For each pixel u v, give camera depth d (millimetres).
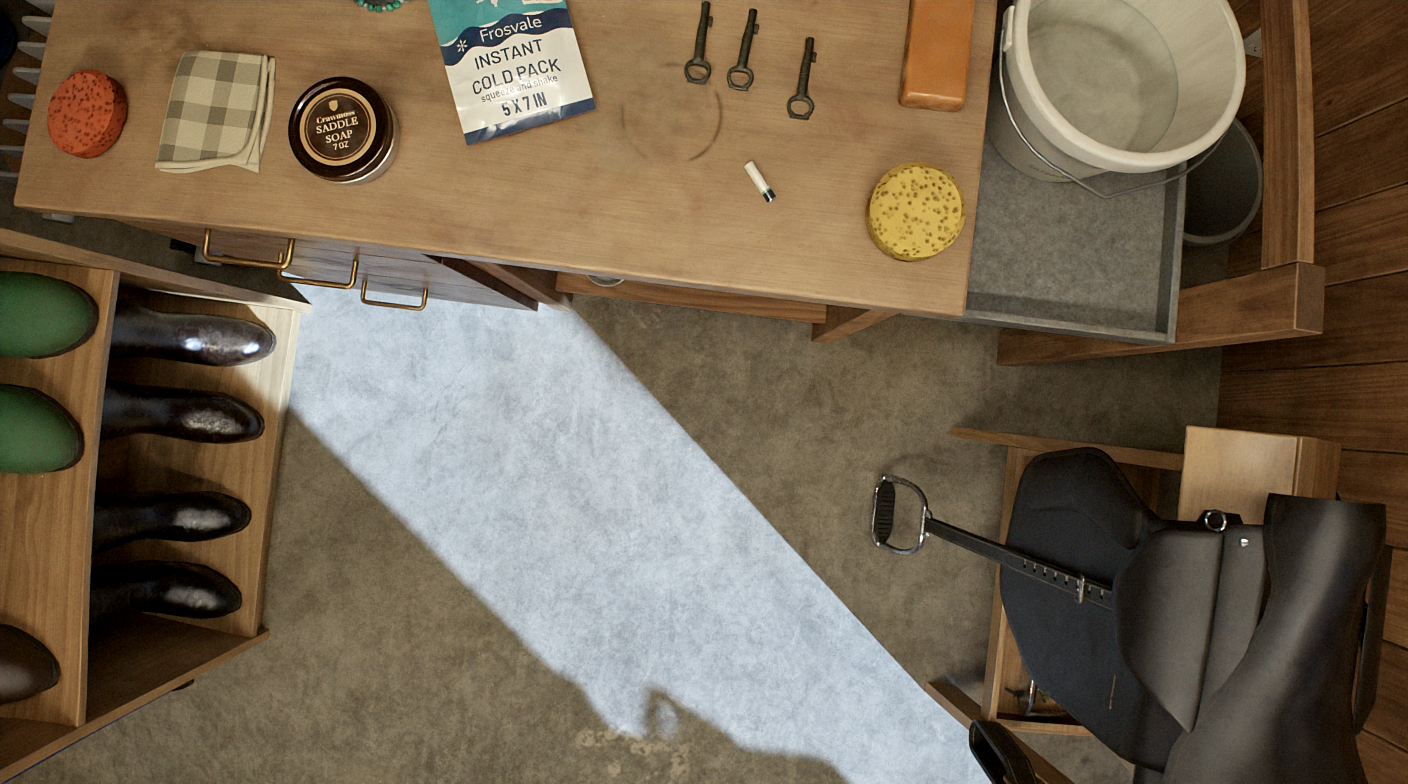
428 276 1187
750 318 1717
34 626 1073
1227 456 965
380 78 827
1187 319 1031
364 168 786
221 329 1568
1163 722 919
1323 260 1395
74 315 1046
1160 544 930
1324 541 807
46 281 1041
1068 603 1117
